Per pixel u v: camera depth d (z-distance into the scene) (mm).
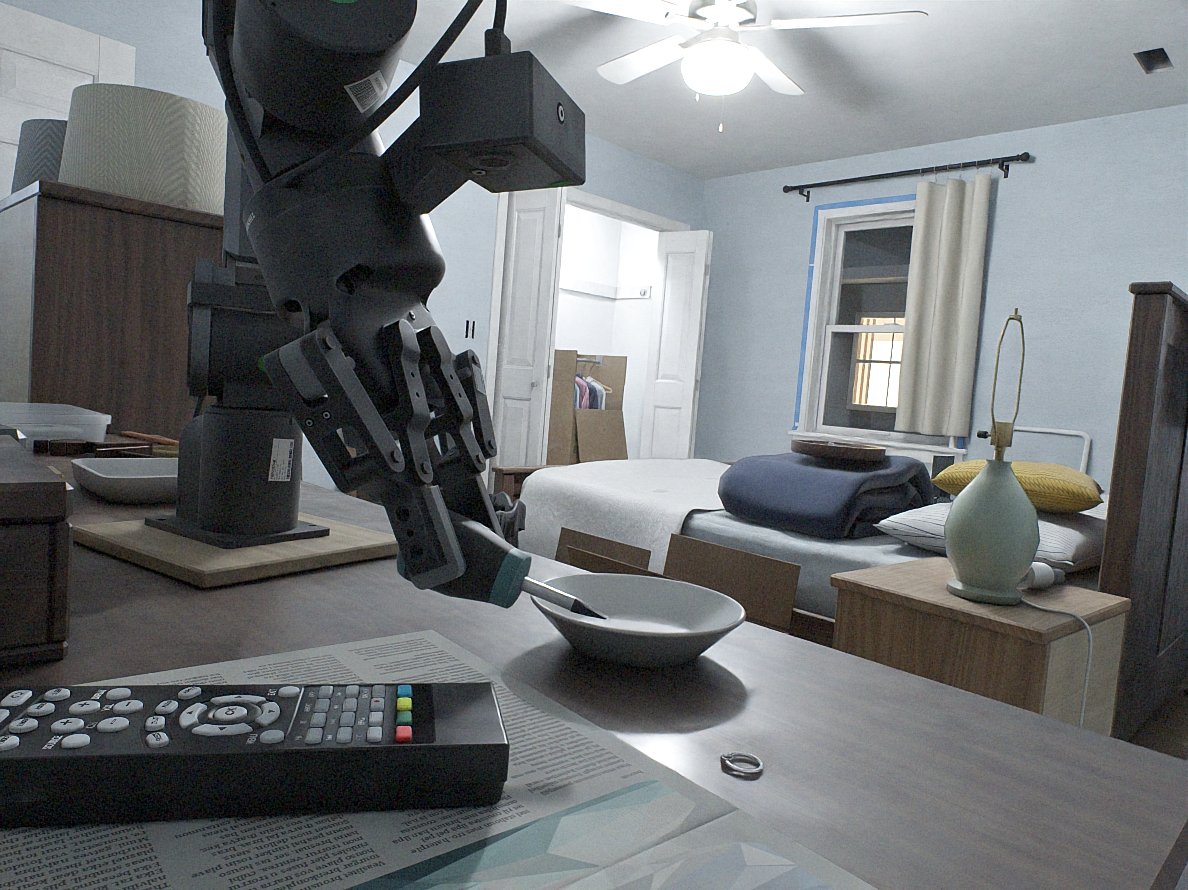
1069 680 1380
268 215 315
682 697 344
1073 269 3910
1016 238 4096
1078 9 2855
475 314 4273
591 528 2836
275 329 525
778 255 5095
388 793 233
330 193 311
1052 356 3972
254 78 295
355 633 393
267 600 435
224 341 507
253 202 319
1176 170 3621
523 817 239
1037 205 4027
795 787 272
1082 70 3344
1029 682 1309
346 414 285
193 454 547
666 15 2606
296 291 312
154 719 234
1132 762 314
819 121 4197
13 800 209
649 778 269
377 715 249
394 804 234
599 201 4813
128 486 663
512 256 4355
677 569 2359
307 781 227
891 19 2518
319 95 292
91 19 2930
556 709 319
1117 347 3776
